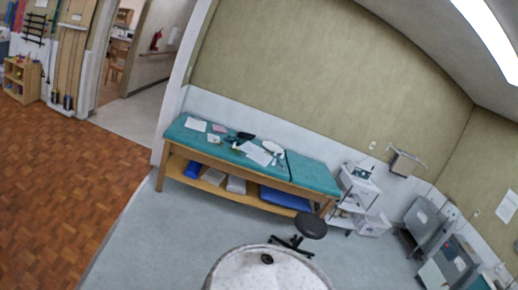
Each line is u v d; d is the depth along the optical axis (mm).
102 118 2893
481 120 2397
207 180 2343
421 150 2886
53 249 1010
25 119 1852
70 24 2000
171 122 2341
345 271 2138
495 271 1254
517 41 661
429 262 2139
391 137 2790
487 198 1950
